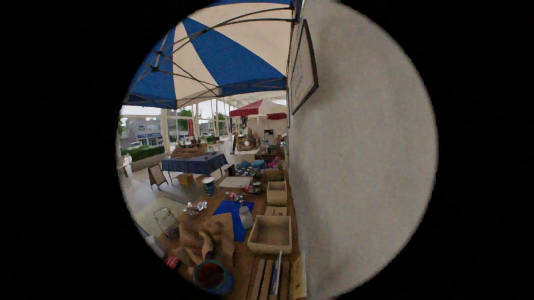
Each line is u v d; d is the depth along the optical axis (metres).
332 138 0.337
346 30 0.132
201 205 0.439
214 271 0.146
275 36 0.808
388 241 0.069
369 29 0.069
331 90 0.302
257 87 1.923
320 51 0.322
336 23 0.151
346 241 0.175
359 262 0.101
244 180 0.793
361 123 0.166
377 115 0.123
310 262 0.402
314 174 0.538
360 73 0.138
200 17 0.452
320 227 0.391
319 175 0.474
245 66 1.517
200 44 0.891
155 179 1.380
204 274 0.115
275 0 0.322
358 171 0.183
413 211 0.050
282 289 0.115
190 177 1.997
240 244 0.280
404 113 0.073
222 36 0.898
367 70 0.119
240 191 0.655
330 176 0.351
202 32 0.426
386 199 0.101
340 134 0.275
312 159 0.567
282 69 1.597
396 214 0.075
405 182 0.073
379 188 0.119
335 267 0.174
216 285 0.107
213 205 0.489
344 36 0.145
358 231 0.143
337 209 0.266
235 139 5.455
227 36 0.917
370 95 0.130
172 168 1.570
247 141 5.717
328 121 0.364
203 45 0.925
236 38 0.930
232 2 0.321
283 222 0.358
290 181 2.037
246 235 0.325
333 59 0.217
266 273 0.163
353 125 0.197
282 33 0.742
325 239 0.307
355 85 0.162
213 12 0.412
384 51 0.068
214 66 1.375
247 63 1.459
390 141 0.104
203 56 1.116
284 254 0.237
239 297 0.090
